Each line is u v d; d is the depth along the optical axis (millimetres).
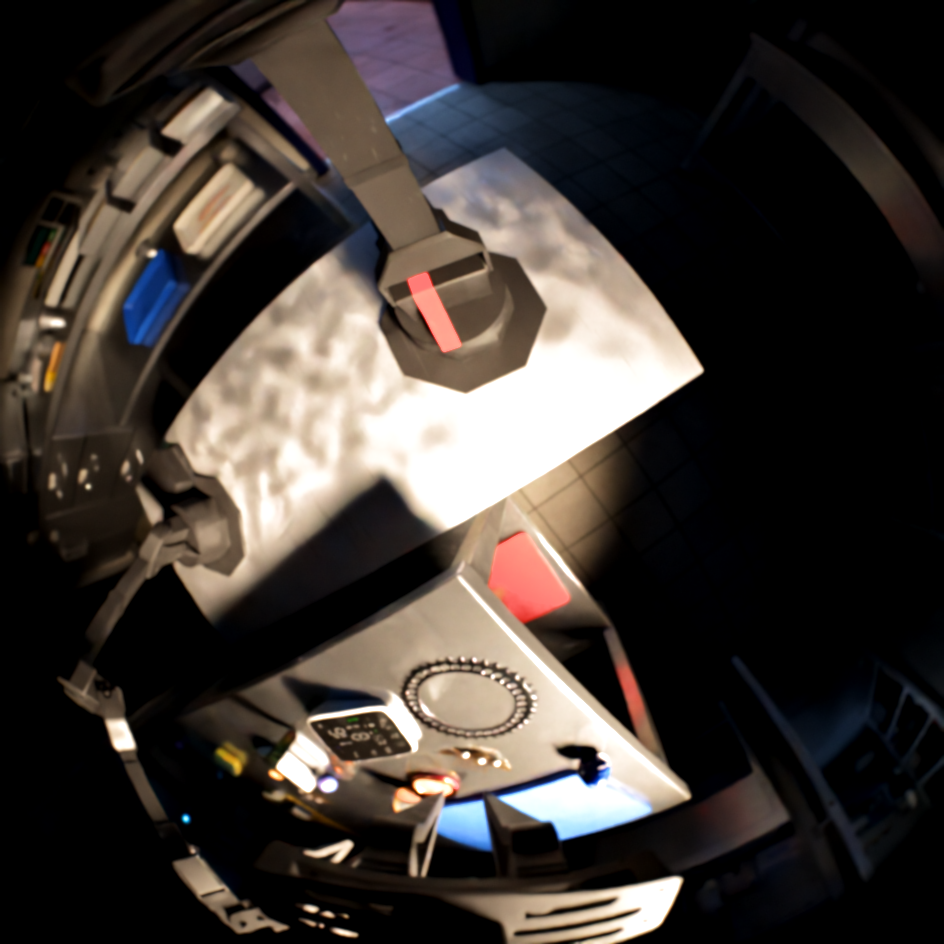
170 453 493
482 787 365
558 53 727
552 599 964
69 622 1161
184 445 514
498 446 431
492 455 434
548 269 386
